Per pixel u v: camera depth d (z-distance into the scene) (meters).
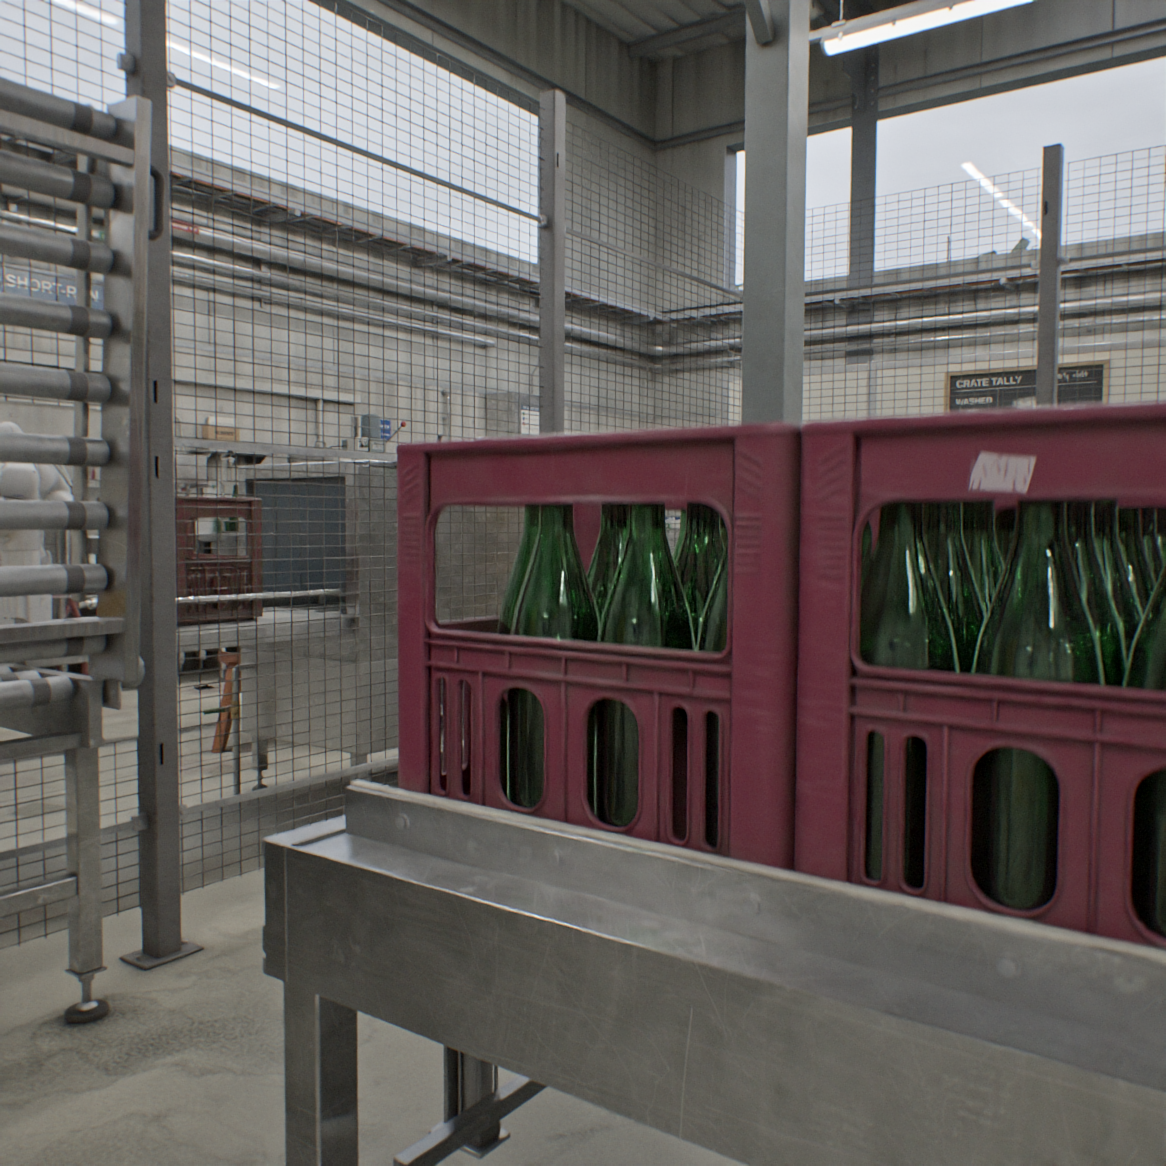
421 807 0.937
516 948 0.791
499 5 8.711
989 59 8.795
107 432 1.849
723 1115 0.693
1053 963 0.633
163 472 2.200
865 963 0.702
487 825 0.893
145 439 2.175
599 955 0.746
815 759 0.739
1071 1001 0.628
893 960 0.691
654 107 10.661
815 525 0.732
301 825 3.243
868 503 0.717
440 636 0.954
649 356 10.753
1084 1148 0.564
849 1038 0.639
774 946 0.735
